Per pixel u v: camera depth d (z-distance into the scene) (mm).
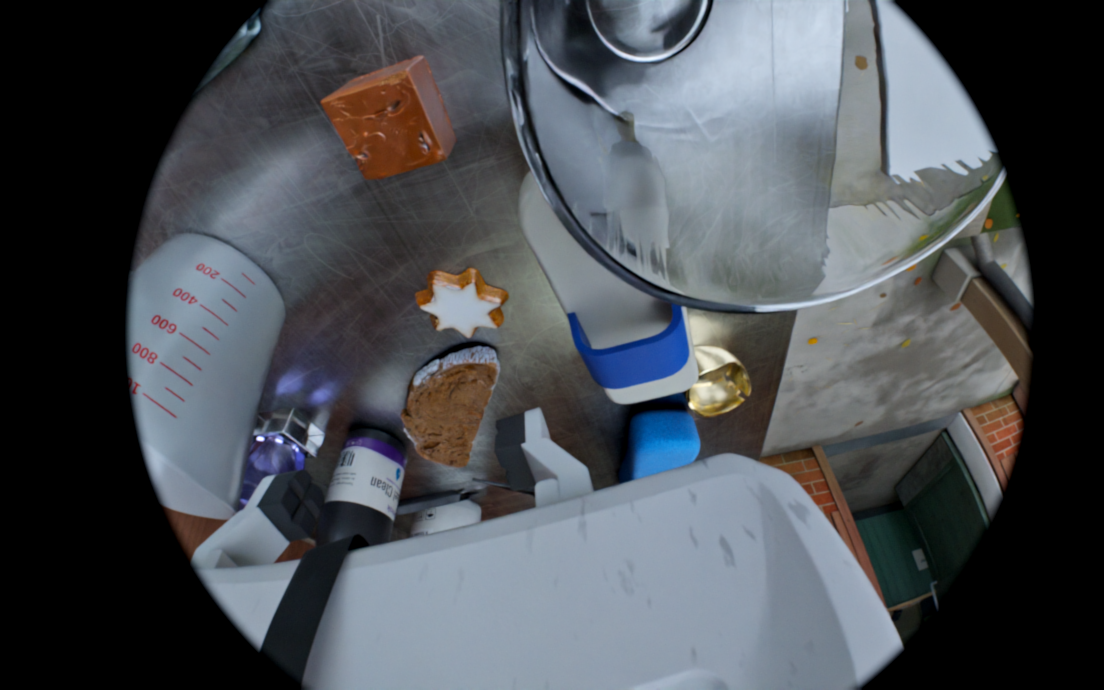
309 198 204
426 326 281
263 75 156
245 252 225
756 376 349
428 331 285
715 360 297
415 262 241
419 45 158
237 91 159
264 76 157
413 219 219
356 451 353
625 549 68
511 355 309
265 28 141
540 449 108
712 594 58
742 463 79
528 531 76
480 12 151
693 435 354
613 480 494
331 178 198
